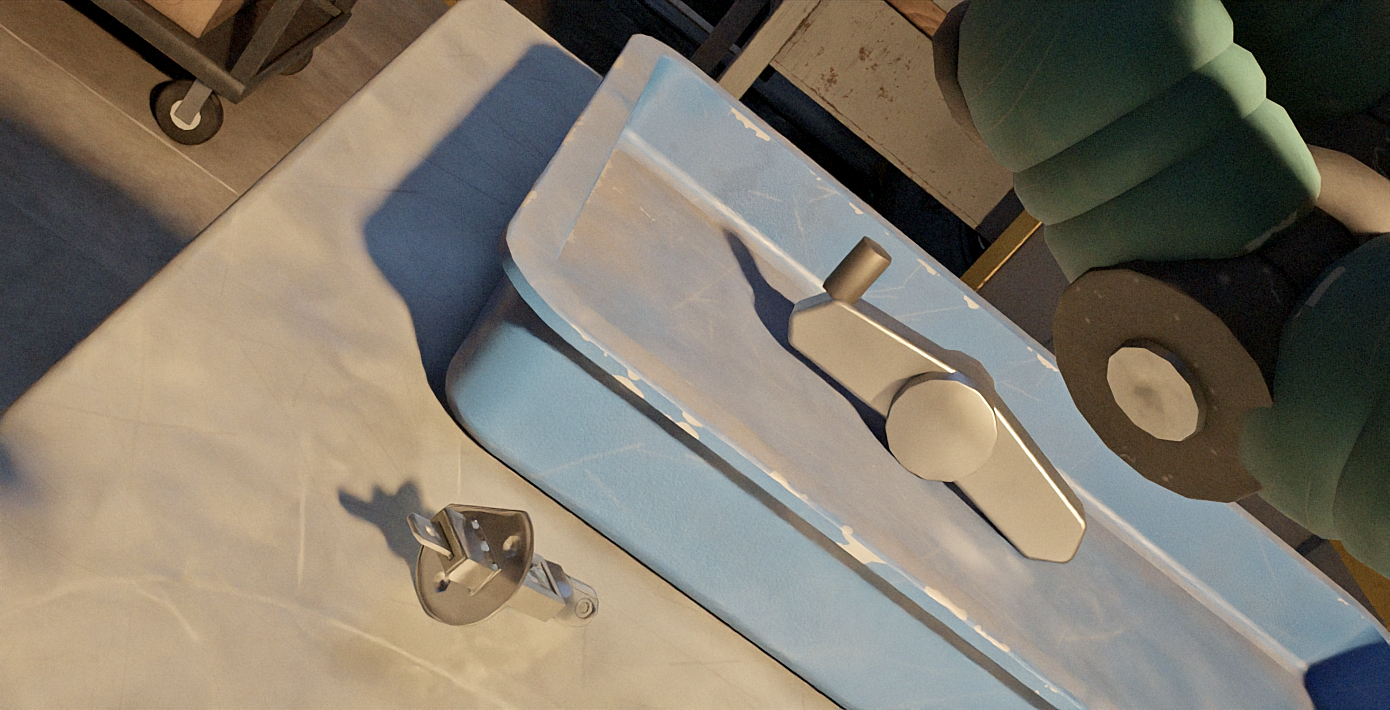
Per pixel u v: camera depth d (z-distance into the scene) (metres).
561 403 0.288
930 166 2.090
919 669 0.305
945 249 4.250
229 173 2.286
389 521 0.258
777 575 0.299
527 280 0.275
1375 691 0.539
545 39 0.561
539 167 0.448
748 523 0.295
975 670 0.304
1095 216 0.073
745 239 0.514
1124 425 0.079
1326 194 0.073
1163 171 0.071
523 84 0.500
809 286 0.520
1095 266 0.074
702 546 0.298
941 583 0.295
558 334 0.282
